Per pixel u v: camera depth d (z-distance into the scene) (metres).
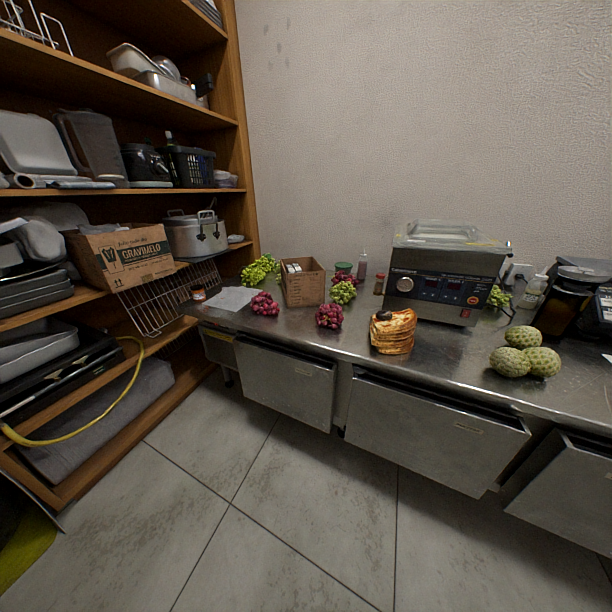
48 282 0.759
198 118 1.226
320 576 0.735
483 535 0.810
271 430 1.195
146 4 0.961
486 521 0.844
